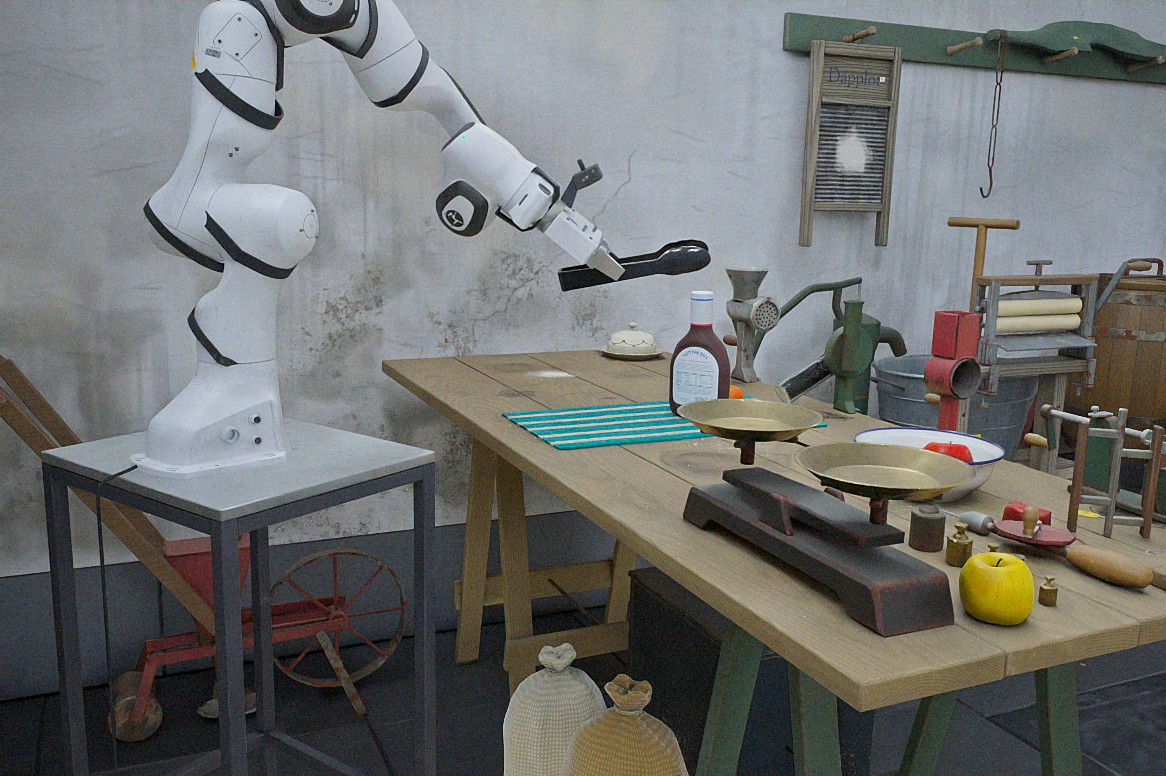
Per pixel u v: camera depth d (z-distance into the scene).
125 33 2.230
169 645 2.315
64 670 1.563
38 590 2.367
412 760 2.183
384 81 1.537
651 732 1.754
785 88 2.929
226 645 1.300
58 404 2.312
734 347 3.021
